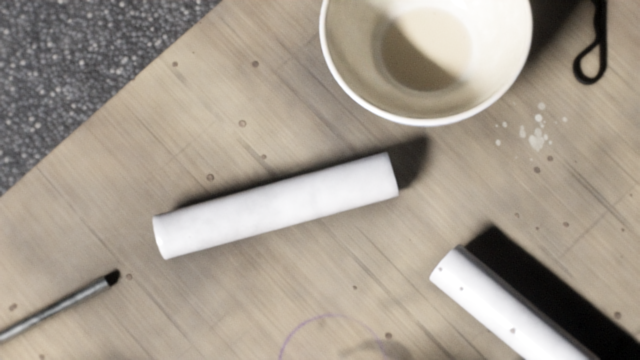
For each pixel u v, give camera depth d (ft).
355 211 2.418
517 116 2.438
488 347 2.330
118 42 5.608
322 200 2.347
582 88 2.441
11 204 2.483
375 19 2.463
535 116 2.435
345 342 2.356
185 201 2.453
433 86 2.432
